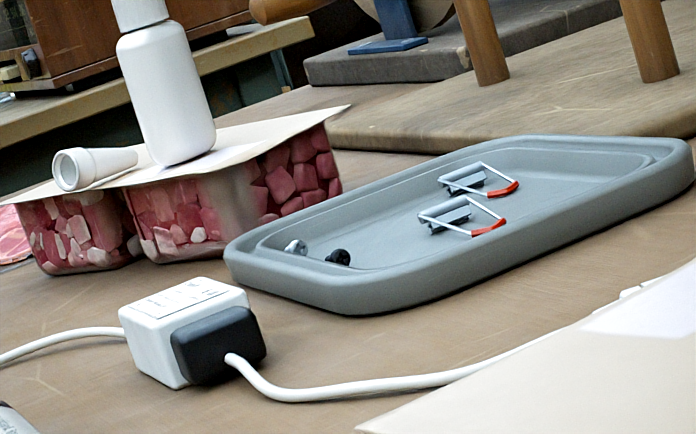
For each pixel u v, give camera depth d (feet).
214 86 5.793
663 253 1.489
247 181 2.090
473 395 0.860
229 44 5.633
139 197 2.162
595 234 1.636
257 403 1.430
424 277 1.563
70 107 5.442
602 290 1.436
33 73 5.679
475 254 1.577
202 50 5.685
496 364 0.899
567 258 1.580
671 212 1.625
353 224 2.005
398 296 1.570
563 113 2.141
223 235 2.081
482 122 2.272
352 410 1.327
